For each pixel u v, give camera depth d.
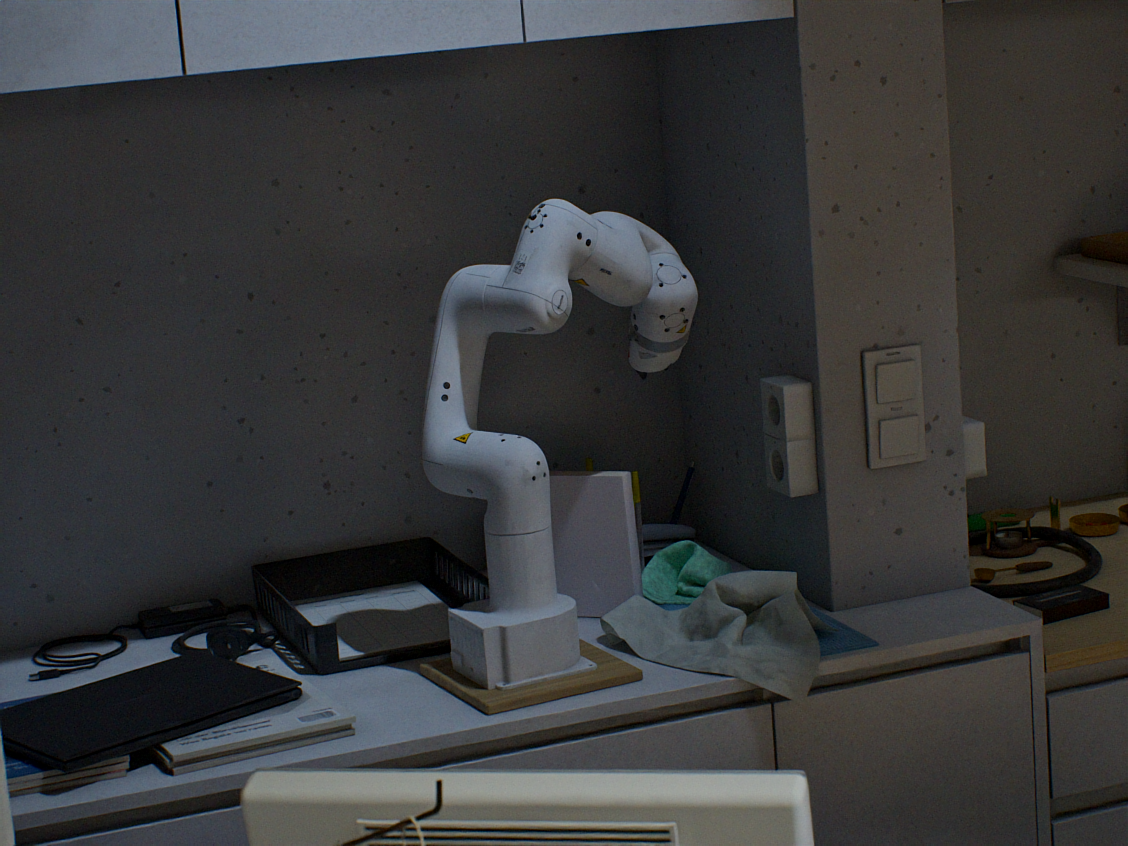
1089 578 3.373
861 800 2.994
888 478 3.146
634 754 2.877
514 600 2.913
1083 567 3.370
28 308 3.200
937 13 3.072
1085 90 3.701
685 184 3.415
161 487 3.297
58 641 3.256
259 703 2.838
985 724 3.040
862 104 3.054
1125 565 3.422
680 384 3.535
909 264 3.110
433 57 3.340
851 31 3.034
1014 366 3.729
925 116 3.087
